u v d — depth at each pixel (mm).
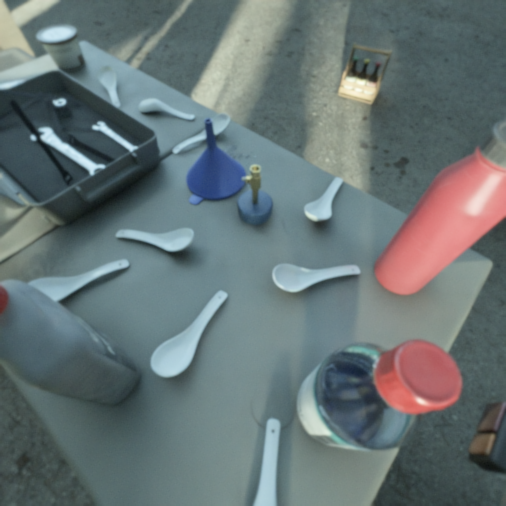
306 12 2849
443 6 2941
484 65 2306
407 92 2094
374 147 1763
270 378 375
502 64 2315
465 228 297
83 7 2899
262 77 2197
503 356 1115
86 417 351
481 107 1997
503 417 523
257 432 344
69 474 919
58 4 2938
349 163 1691
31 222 509
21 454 942
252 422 349
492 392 1049
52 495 891
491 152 251
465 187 277
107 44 2476
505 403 535
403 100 2039
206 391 367
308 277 447
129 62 2312
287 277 438
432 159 1712
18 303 225
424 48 2455
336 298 435
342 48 2450
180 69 2256
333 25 2692
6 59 1129
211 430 345
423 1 3010
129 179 546
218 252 477
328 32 2613
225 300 432
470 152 1747
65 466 929
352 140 1803
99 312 422
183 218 515
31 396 363
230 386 370
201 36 2562
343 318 418
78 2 2967
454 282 450
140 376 376
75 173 532
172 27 2658
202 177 523
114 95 703
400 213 523
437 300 434
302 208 528
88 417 351
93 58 822
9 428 984
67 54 749
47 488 900
